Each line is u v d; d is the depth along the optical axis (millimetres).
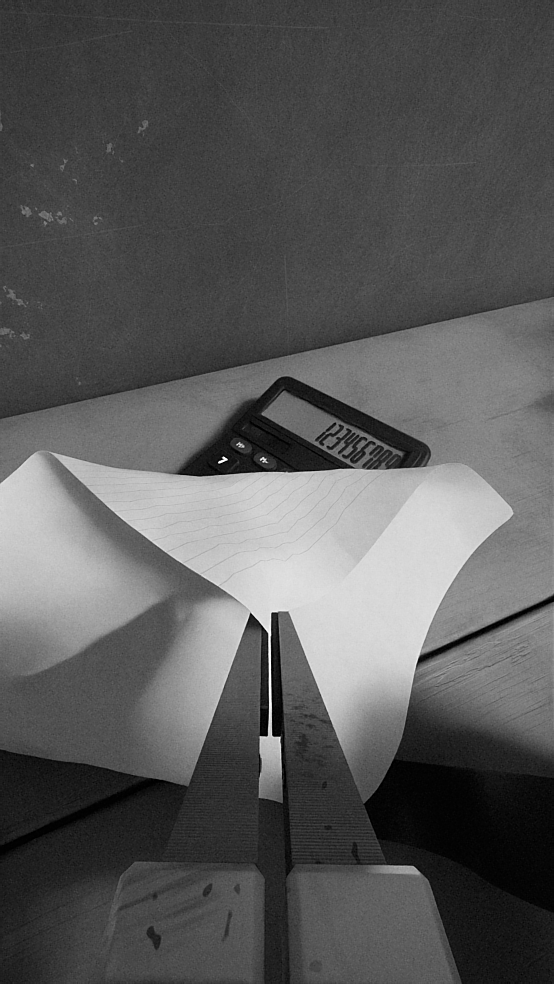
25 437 254
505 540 203
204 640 142
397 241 277
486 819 97
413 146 231
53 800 136
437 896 120
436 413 268
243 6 164
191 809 55
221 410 271
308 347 324
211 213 220
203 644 141
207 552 109
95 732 119
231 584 97
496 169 262
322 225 248
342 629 157
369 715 131
